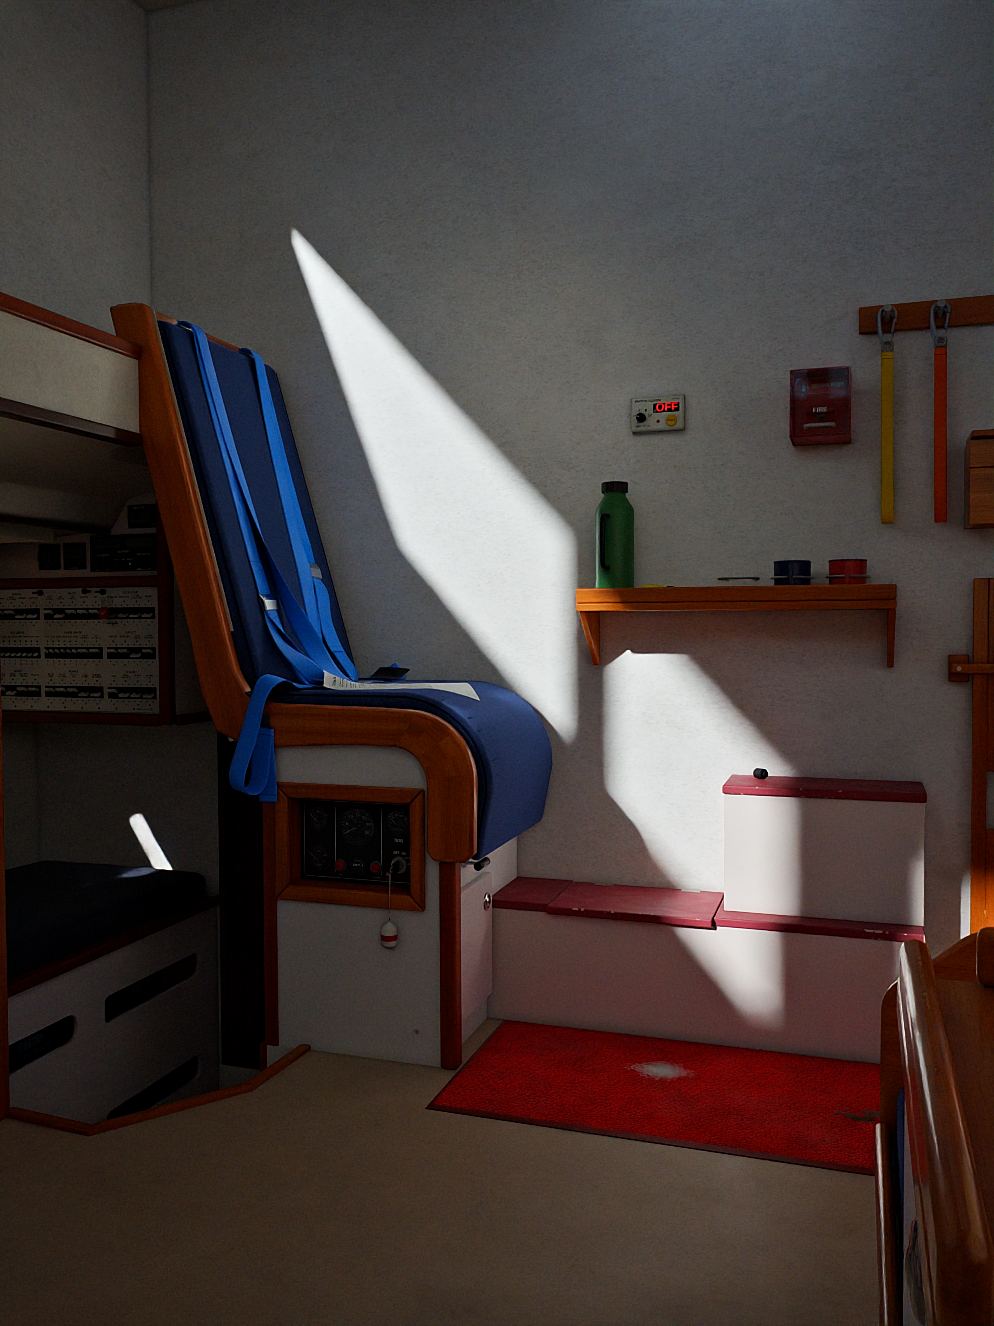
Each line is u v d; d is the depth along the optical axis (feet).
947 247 7.866
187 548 7.869
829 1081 7.128
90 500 9.037
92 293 9.273
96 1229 5.465
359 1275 5.069
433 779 7.313
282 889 7.743
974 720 7.828
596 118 8.654
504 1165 6.090
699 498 8.496
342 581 9.512
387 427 9.324
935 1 7.835
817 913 7.746
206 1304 4.858
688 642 8.562
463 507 9.127
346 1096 6.989
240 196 9.704
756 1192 5.789
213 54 9.743
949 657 7.857
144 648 9.334
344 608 9.514
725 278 8.375
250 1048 9.974
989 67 7.738
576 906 8.094
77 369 7.333
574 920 8.121
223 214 9.766
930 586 7.980
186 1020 9.585
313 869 7.832
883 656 8.101
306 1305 4.848
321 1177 5.968
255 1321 4.738
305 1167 6.079
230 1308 4.829
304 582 8.889
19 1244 5.336
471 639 9.145
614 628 8.749
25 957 7.759
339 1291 4.948
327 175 9.424
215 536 7.937
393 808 7.638
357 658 9.491
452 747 7.261
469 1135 6.449
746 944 7.720
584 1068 7.355
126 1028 8.798
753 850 7.875
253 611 8.051
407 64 9.152
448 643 9.213
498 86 8.904
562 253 8.780
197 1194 5.796
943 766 7.994
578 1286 4.977
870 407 8.071
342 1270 5.109
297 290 9.555
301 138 9.492
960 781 7.960
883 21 7.951
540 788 8.592
